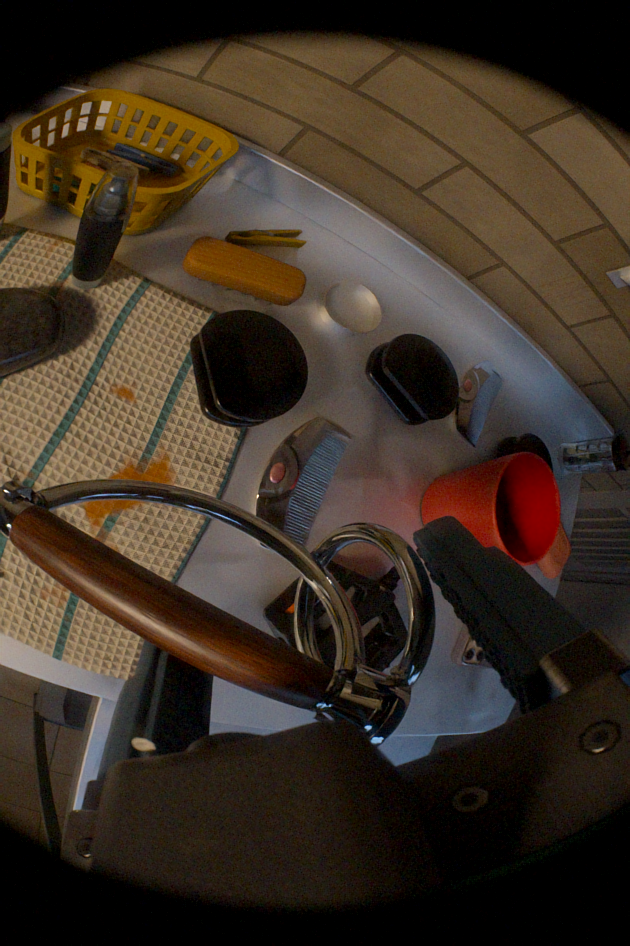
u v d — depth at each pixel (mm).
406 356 373
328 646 328
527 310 423
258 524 136
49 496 108
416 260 396
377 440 394
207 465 316
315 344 371
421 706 403
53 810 422
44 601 251
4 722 830
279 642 92
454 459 441
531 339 459
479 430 461
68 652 254
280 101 244
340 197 341
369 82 204
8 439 249
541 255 338
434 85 190
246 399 297
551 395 536
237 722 309
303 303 369
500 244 347
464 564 81
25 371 256
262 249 354
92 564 90
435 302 453
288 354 312
